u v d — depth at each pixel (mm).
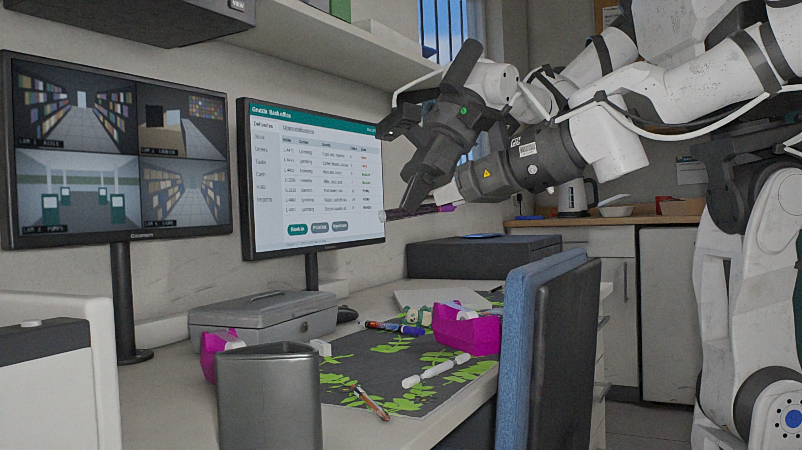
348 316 1279
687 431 2450
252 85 1433
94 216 909
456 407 720
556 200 3493
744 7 854
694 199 2707
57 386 477
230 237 1358
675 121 679
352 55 1510
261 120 1253
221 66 1343
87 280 1043
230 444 559
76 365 492
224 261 1339
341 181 1512
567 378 906
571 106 756
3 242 805
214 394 803
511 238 2149
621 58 1162
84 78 898
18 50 941
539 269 833
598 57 1161
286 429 552
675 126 639
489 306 1384
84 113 898
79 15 941
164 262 1193
